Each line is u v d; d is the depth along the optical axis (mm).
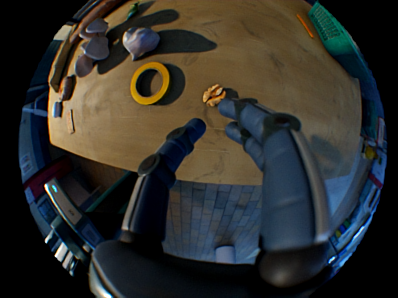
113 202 432
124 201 474
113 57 142
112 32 116
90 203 920
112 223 326
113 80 158
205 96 155
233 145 184
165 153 64
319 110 149
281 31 108
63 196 143
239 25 118
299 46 112
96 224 269
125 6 80
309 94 143
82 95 166
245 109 52
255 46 131
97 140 198
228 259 1177
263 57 136
